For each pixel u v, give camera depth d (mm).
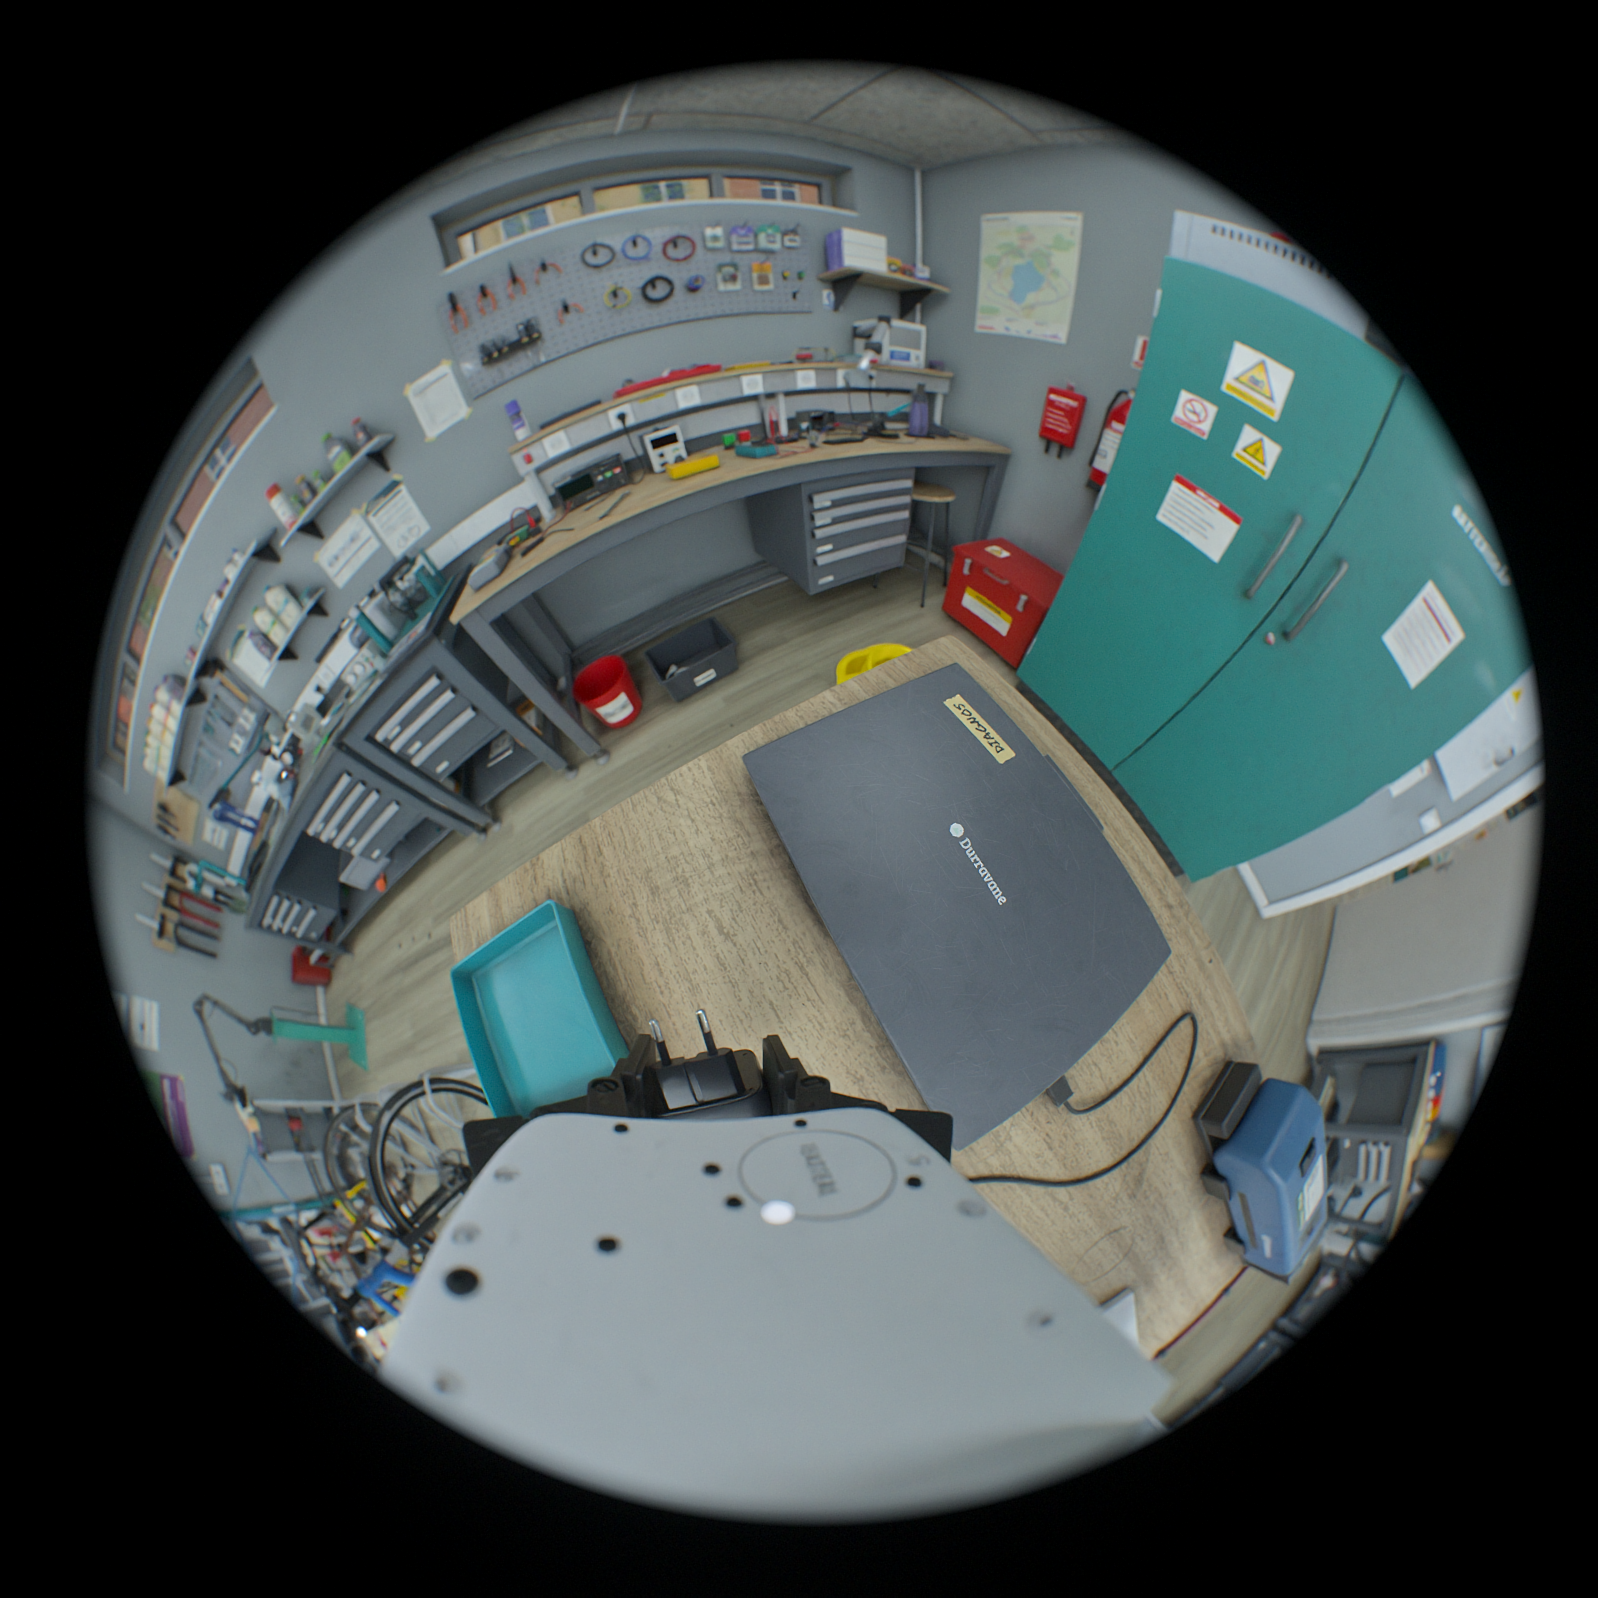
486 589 620
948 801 240
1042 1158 135
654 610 1573
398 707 656
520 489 773
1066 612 955
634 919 238
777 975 218
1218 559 397
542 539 702
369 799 706
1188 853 855
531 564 659
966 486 1407
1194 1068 134
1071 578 860
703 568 1628
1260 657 407
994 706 276
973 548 1352
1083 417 659
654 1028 103
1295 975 592
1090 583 809
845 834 234
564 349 415
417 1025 823
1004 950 191
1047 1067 152
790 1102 90
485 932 232
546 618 1274
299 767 465
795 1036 198
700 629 1571
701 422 951
